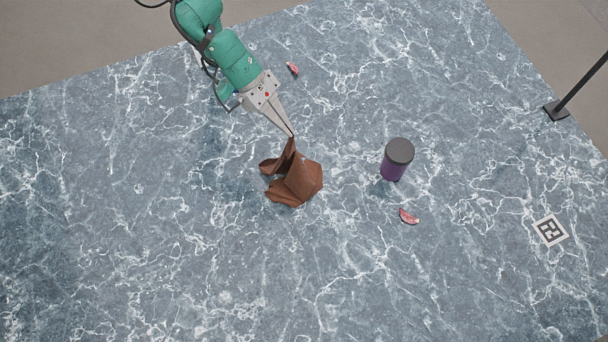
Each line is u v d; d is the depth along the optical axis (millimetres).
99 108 1428
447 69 1497
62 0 2713
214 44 931
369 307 1189
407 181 1334
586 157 1370
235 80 976
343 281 1216
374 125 1409
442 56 1518
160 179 1332
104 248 1248
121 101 1439
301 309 1186
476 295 1203
